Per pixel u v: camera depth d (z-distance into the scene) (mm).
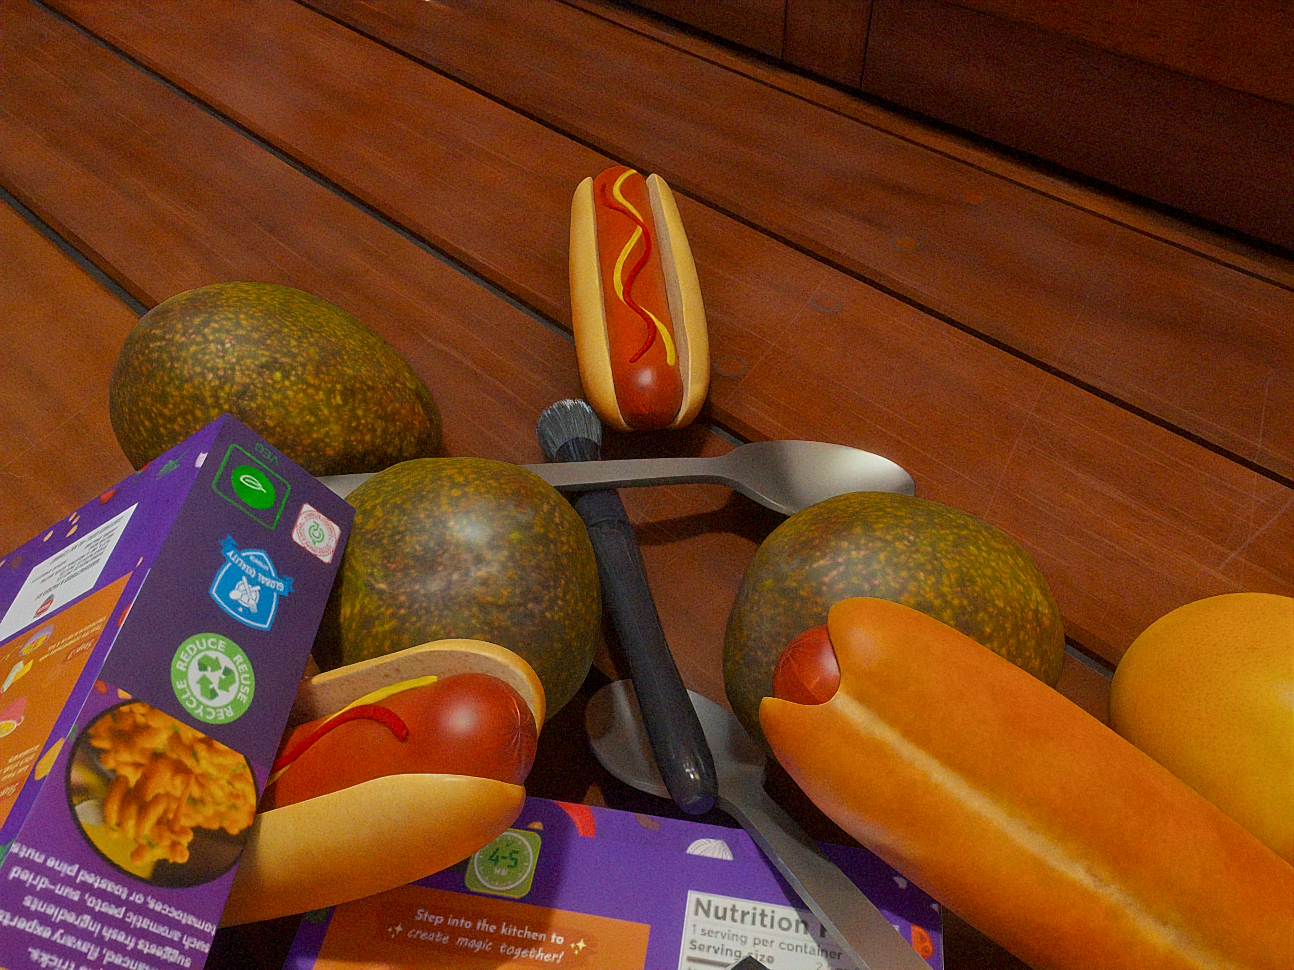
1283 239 436
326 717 208
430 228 460
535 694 197
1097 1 417
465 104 540
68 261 446
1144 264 433
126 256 449
